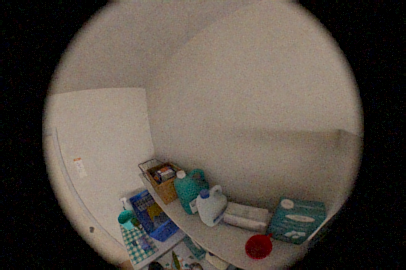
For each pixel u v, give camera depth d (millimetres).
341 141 101
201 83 441
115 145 739
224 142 425
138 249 296
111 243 355
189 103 523
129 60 440
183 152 658
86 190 408
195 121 519
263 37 207
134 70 578
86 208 333
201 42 379
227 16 246
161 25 266
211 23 302
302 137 213
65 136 312
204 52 385
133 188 832
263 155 317
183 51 473
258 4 140
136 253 255
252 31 220
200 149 537
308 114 188
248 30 227
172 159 801
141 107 973
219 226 312
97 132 591
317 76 136
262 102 287
